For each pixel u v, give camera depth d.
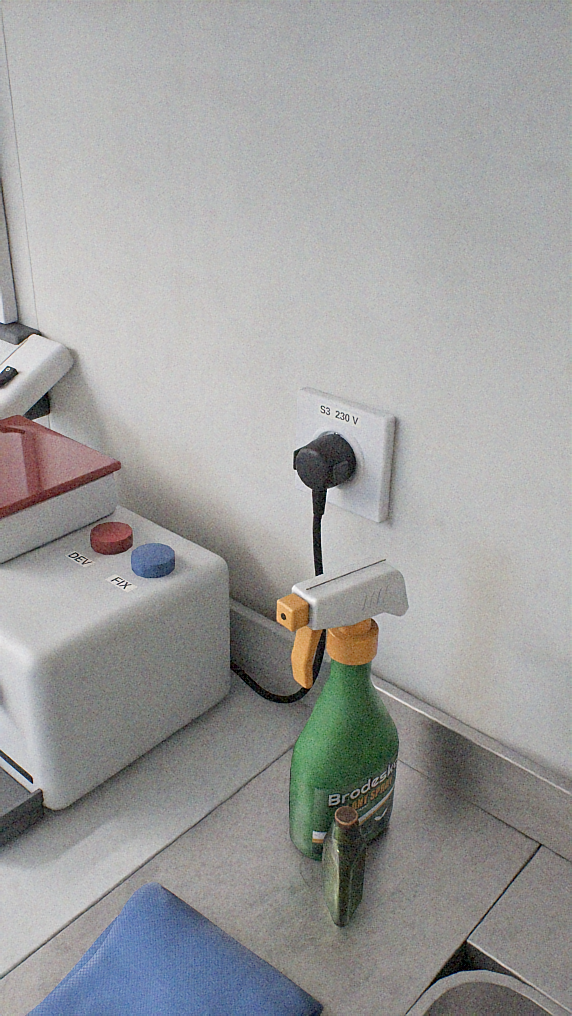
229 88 0.635
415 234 0.577
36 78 0.769
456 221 0.554
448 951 0.585
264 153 0.635
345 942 0.589
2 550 0.695
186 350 0.763
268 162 0.635
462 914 0.609
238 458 0.768
